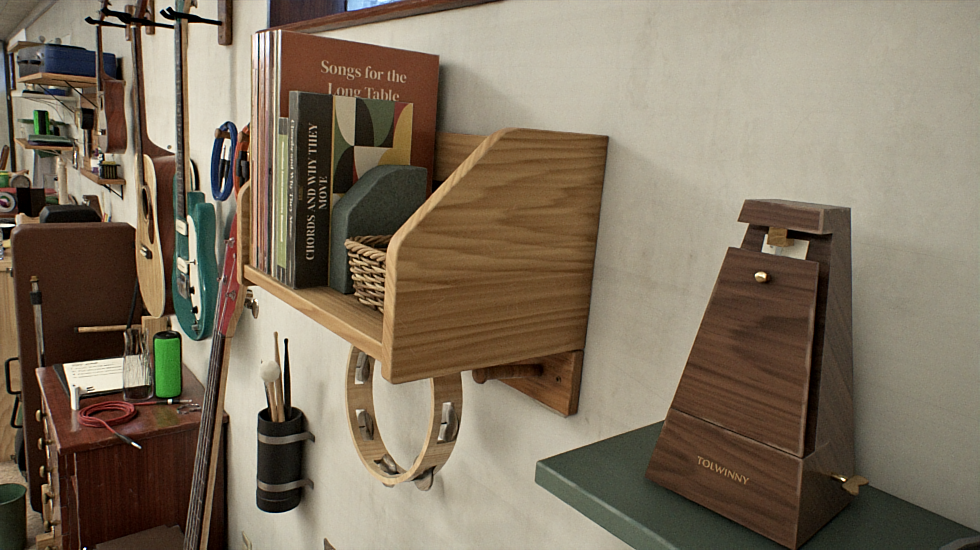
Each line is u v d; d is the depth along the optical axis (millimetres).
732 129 607
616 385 738
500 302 674
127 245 2377
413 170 819
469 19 902
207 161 1895
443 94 961
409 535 1126
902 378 510
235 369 1820
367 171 825
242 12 1590
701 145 634
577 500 494
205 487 1119
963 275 474
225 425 1930
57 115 4586
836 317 451
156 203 1913
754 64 586
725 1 604
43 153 4475
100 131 2550
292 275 806
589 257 742
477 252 642
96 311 2360
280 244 830
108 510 1751
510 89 845
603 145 719
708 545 432
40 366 2208
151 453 1788
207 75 1840
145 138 1960
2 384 2726
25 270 2205
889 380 517
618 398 737
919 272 496
